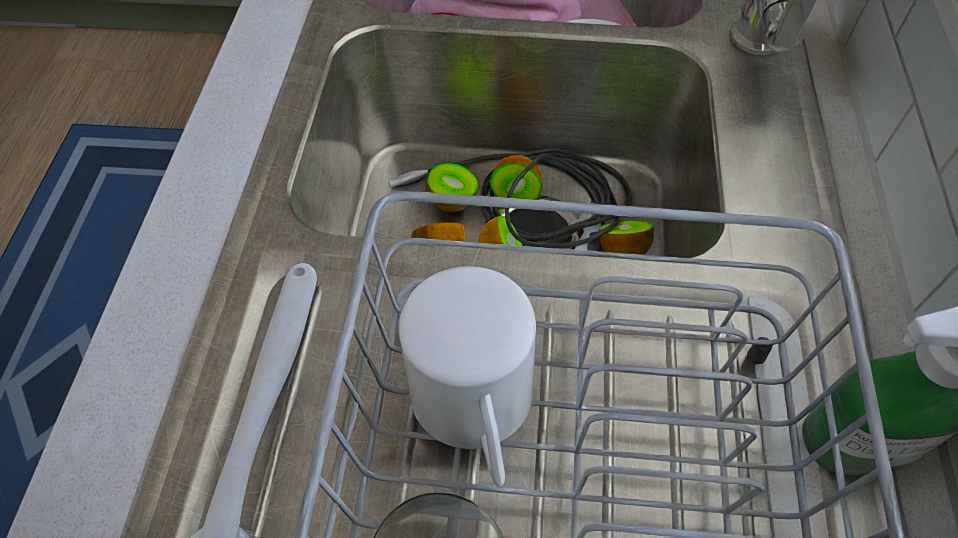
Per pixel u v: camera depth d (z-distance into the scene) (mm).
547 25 723
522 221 787
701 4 739
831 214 588
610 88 757
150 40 2111
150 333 539
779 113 653
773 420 497
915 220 545
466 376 390
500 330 404
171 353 530
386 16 733
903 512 459
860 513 459
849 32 690
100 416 504
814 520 459
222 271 564
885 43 614
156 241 586
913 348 525
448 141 840
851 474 468
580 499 447
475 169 829
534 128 811
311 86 679
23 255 1687
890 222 582
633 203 799
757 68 686
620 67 735
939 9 497
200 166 629
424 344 400
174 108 1955
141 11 2075
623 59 727
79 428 499
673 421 395
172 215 600
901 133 576
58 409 1475
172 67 2045
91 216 1748
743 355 528
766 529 461
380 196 809
